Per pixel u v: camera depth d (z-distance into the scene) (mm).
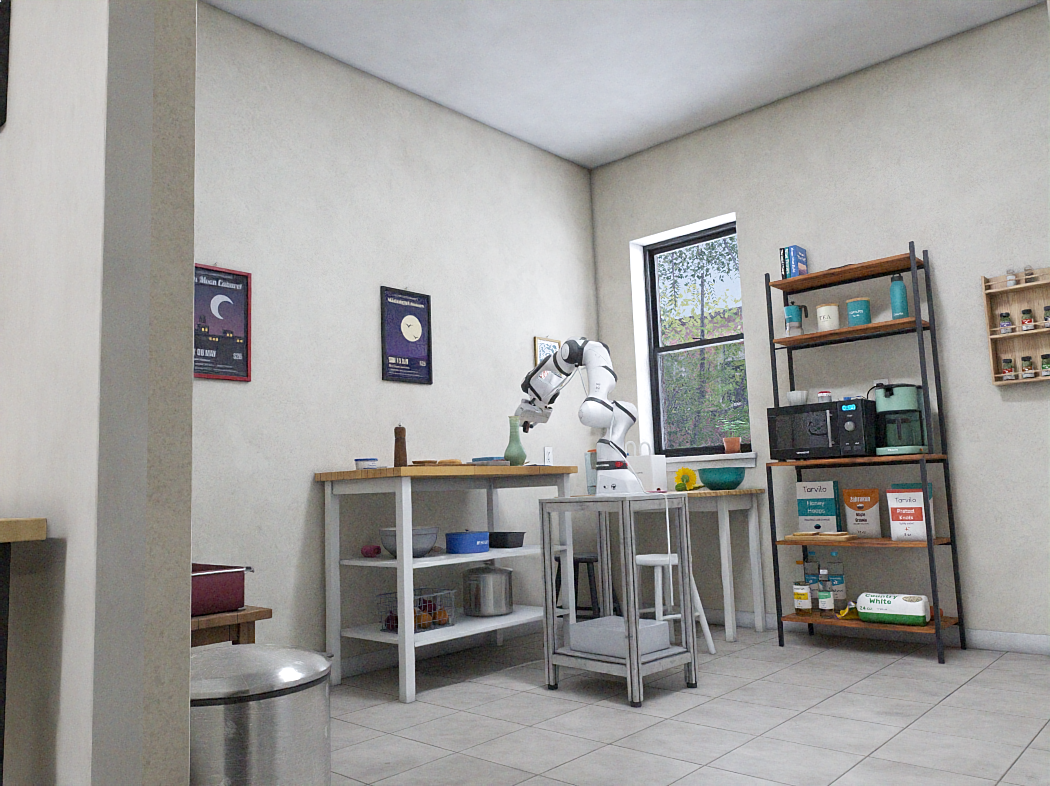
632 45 3862
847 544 3673
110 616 970
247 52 3528
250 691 1183
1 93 1325
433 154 4300
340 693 3267
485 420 4378
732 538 4505
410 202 4142
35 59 1240
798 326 4126
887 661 3464
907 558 3881
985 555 3658
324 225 3733
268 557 3349
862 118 4155
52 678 1033
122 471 998
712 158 4737
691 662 3137
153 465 1027
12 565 1169
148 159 1064
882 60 4090
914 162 3969
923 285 3906
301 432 3527
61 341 1086
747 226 4558
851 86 4204
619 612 4163
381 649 3718
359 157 3927
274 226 3536
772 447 3944
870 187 4106
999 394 3659
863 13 3669
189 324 1082
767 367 4425
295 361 3543
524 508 4534
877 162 4090
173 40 1107
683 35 3793
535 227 4868
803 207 4341
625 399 5054
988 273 3719
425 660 3851
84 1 1105
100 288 1003
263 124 3550
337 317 3732
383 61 3920
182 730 1019
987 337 3628
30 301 1185
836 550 4112
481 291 4462
